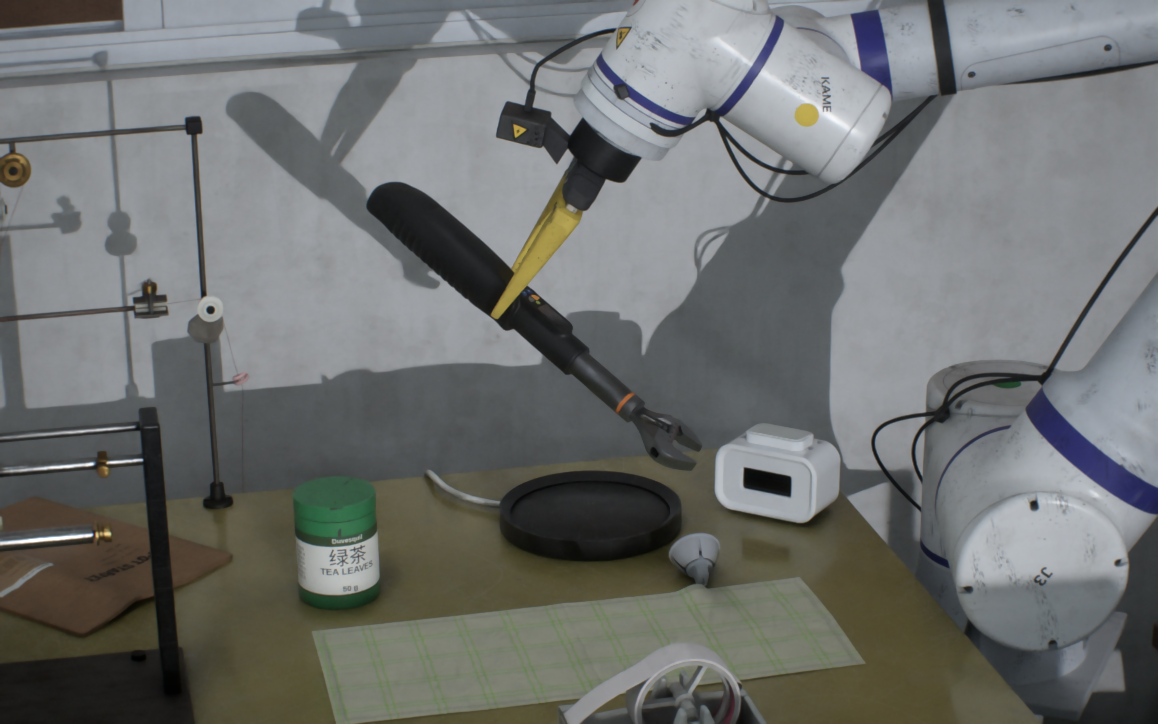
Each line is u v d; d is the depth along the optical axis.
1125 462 2.049
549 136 2.055
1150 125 3.143
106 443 2.952
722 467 2.370
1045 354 3.218
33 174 2.821
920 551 2.371
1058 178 3.137
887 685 2.013
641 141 2.018
